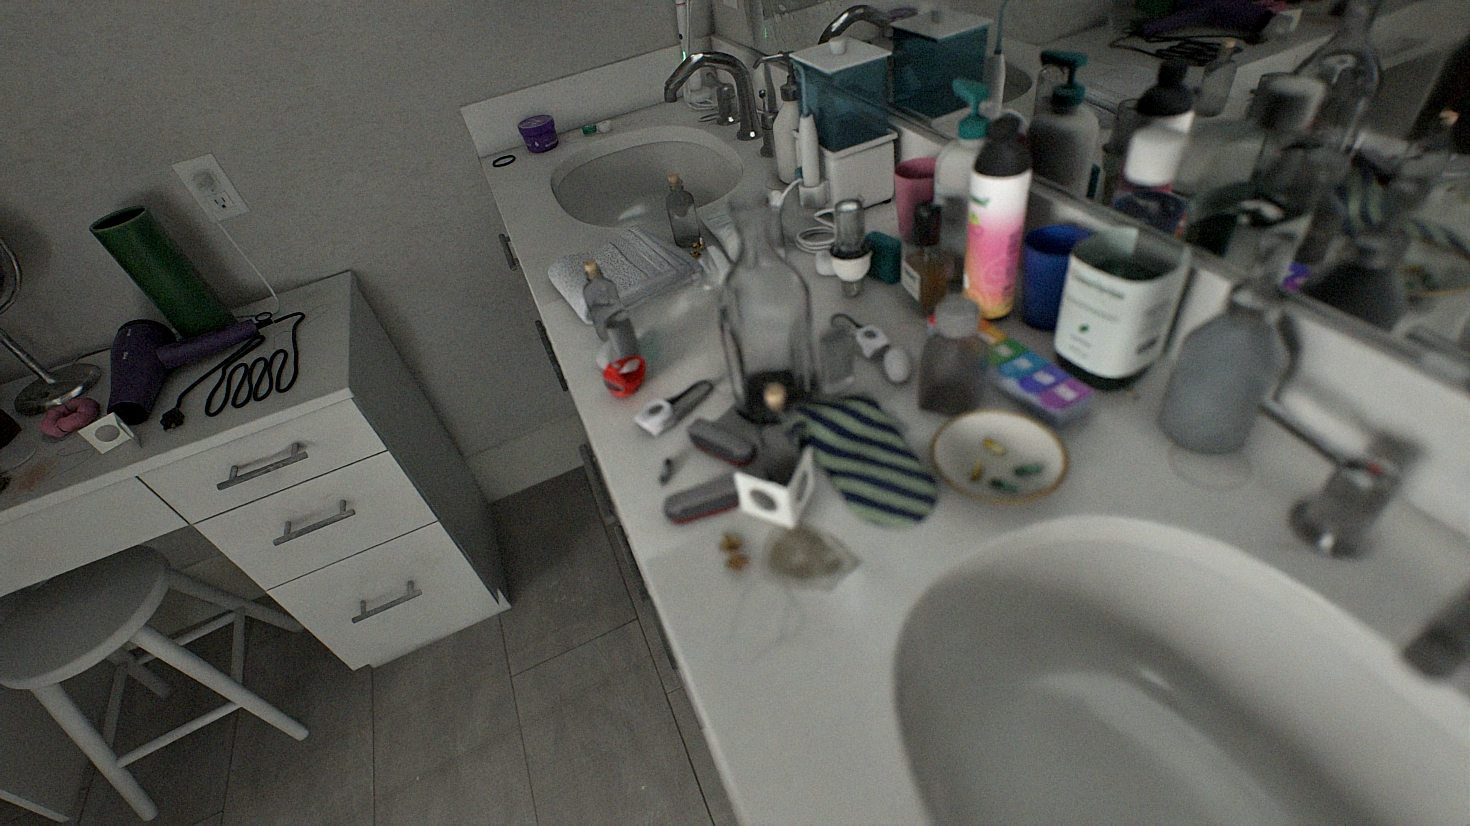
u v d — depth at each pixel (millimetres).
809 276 872
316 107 1257
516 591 1692
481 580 1486
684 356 788
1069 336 637
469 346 1649
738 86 1192
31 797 1377
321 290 1379
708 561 571
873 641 496
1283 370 517
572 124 1428
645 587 900
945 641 590
